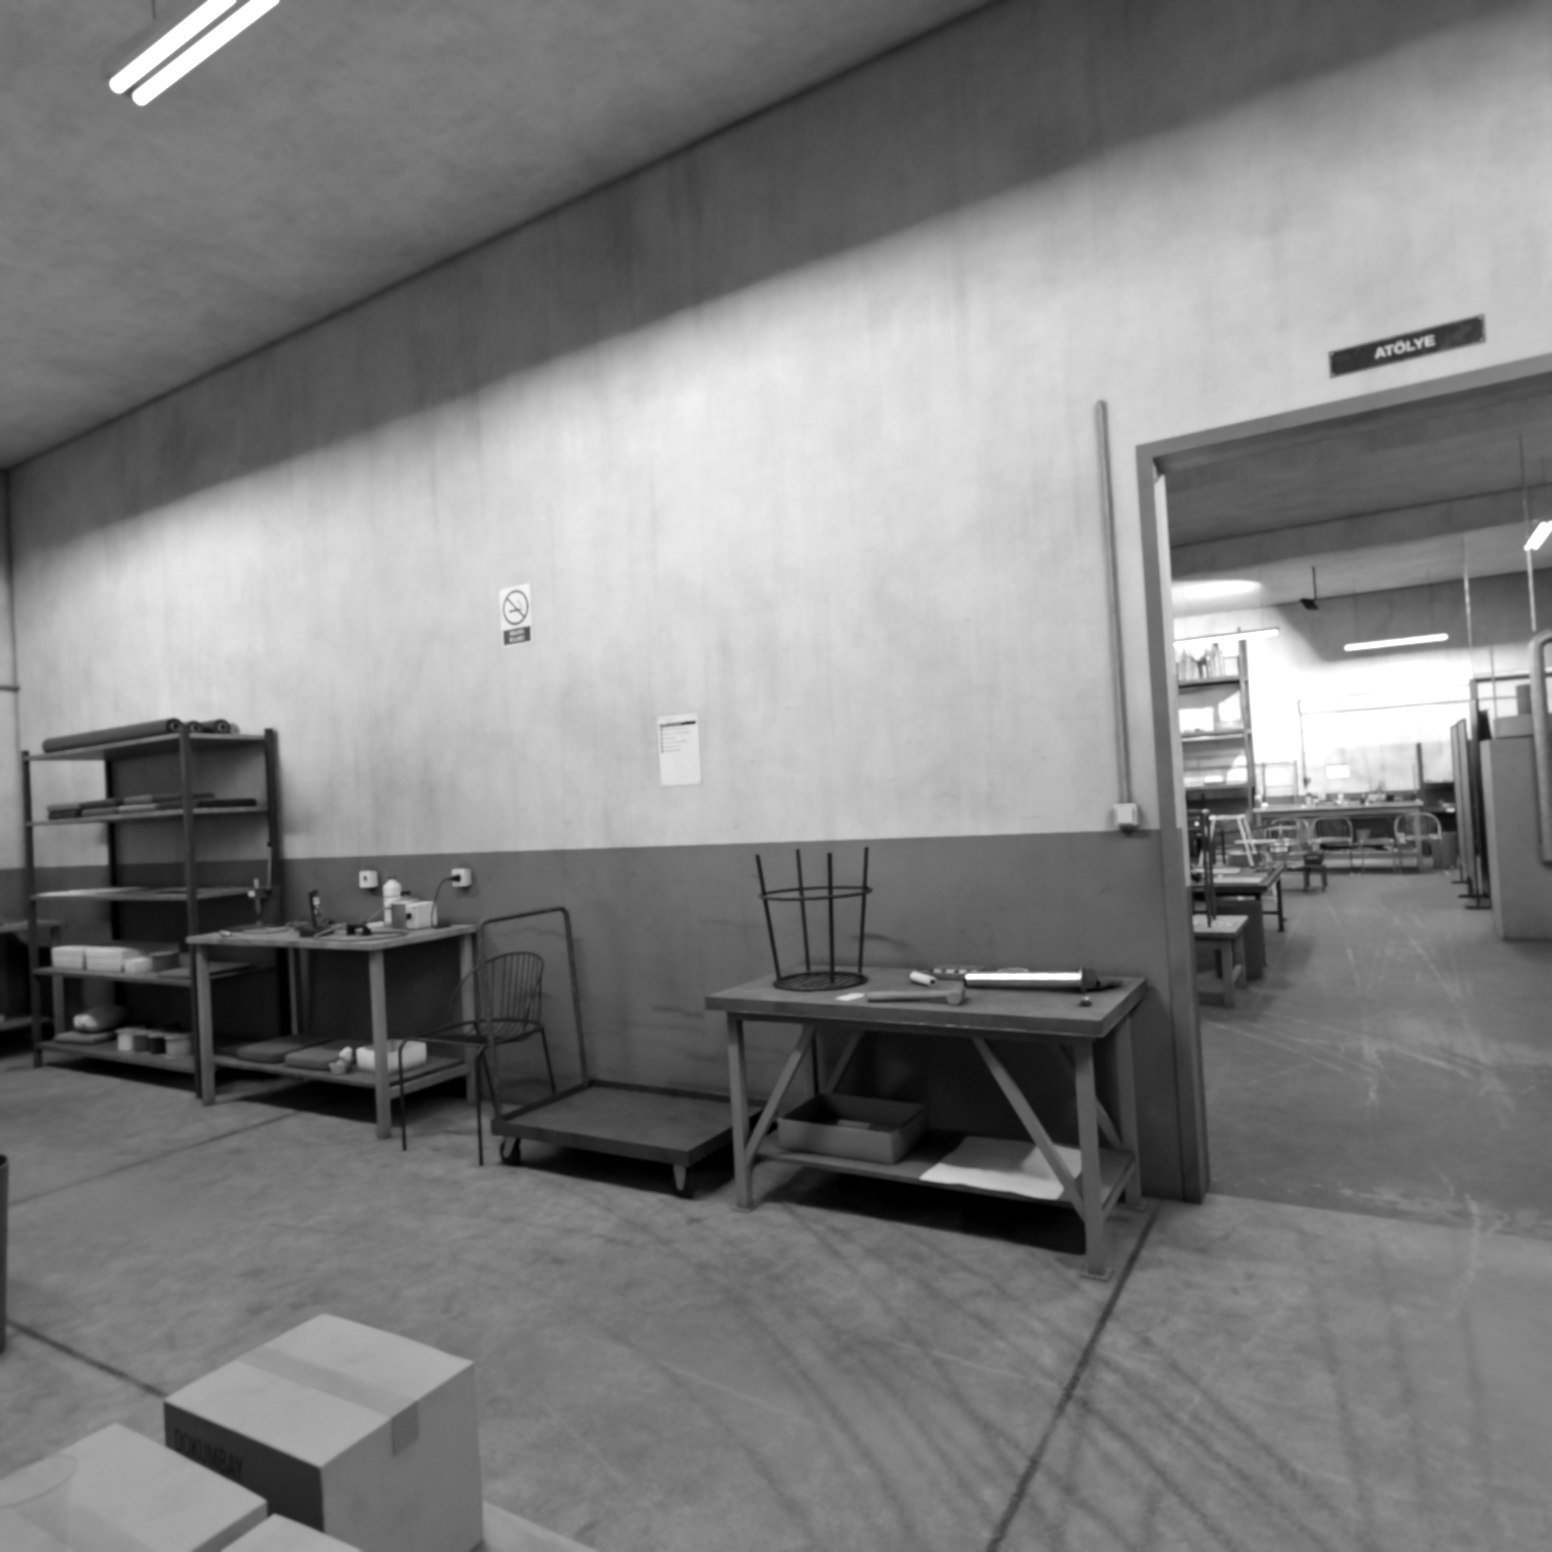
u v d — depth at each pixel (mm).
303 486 5493
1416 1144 3577
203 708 6016
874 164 3715
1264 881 7246
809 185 3856
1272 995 6117
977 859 3542
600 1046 4447
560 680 4543
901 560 3678
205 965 5032
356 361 5250
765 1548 1818
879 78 3700
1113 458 3288
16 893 7165
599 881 4439
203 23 2579
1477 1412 2083
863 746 3766
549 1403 2304
